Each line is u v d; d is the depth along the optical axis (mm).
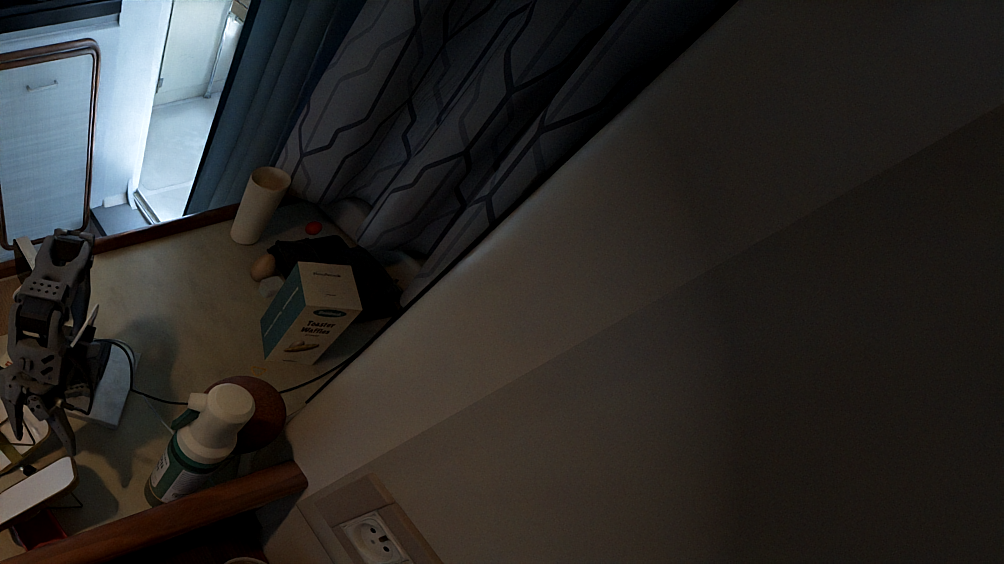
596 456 223
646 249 194
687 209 180
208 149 1031
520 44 468
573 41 445
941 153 128
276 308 680
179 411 663
